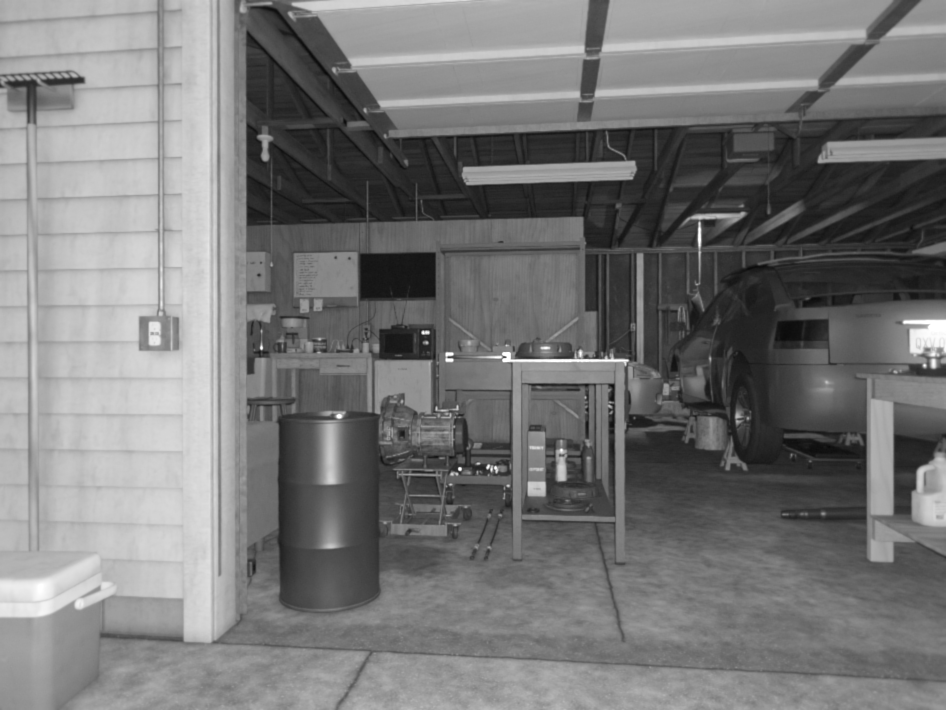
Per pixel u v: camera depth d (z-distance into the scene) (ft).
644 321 33.353
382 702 5.531
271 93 21.255
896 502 12.949
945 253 27.212
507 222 19.448
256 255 19.923
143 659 6.323
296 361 18.498
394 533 10.424
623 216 31.005
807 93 11.734
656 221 31.336
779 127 13.563
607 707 5.445
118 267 6.825
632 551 9.761
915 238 31.139
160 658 6.344
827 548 9.891
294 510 7.547
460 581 8.483
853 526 11.152
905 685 5.796
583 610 7.512
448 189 29.360
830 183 22.162
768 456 14.633
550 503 9.821
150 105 6.798
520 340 19.408
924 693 5.659
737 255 32.810
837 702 5.516
